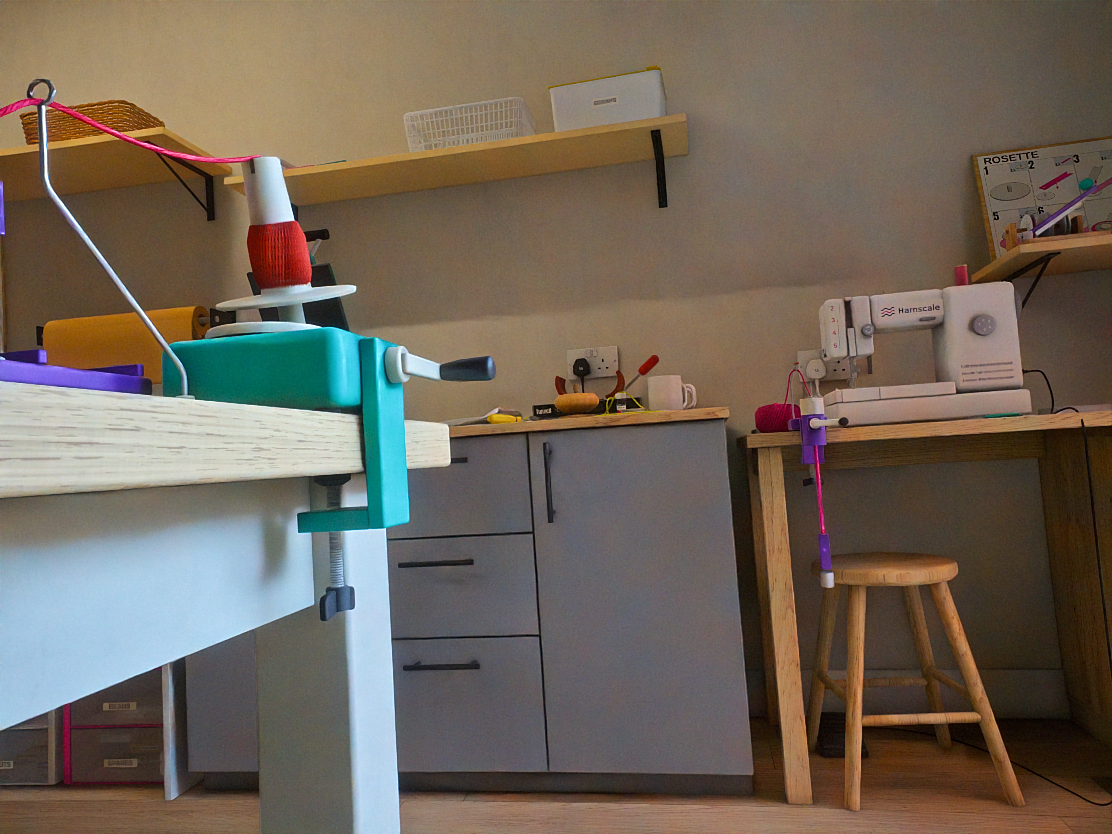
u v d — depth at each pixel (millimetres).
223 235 2529
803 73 2213
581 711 1689
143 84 2607
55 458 251
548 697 1704
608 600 1689
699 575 1656
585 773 1736
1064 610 1973
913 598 1824
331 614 473
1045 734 1919
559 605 1709
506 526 1739
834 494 2145
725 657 1639
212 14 2571
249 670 1837
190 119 2570
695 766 1640
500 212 2360
